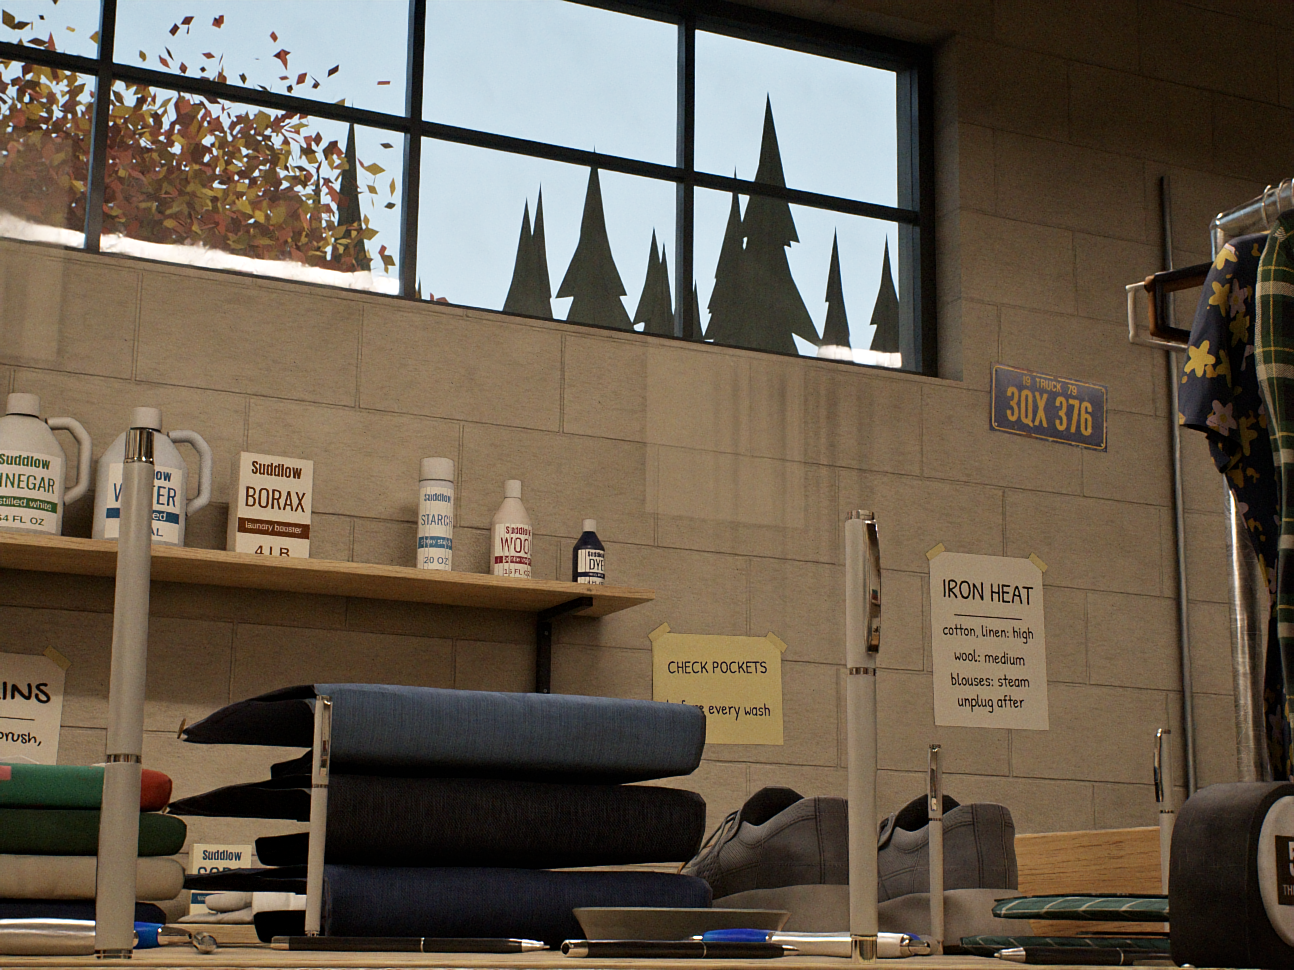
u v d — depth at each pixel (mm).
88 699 3480
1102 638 4401
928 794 1379
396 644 3728
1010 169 4535
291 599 3661
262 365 3721
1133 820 4345
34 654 3457
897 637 4183
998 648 4281
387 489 3777
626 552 3960
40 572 3486
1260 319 1870
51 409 3546
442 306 3893
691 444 4065
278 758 3598
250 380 3706
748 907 1392
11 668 3436
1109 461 4499
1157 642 4461
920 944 961
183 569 3452
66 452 3542
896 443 4272
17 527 3312
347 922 1185
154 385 3630
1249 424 1958
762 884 1388
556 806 1249
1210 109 4819
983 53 4564
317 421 3745
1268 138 4879
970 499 4324
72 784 1193
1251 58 4904
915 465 4281
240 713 1343
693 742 1282
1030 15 4641
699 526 4038
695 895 1272
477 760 1240
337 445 3752
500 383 3914
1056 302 4520
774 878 1374
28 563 3414
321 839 1133
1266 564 1949
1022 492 4384
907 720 4156
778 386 4176
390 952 965
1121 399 4545
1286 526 1817
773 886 1374
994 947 1024
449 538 3656
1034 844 1568
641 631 3942
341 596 3701
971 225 4461
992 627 4285
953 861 1404
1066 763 4300
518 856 1251
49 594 3486
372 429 3787
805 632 4094
